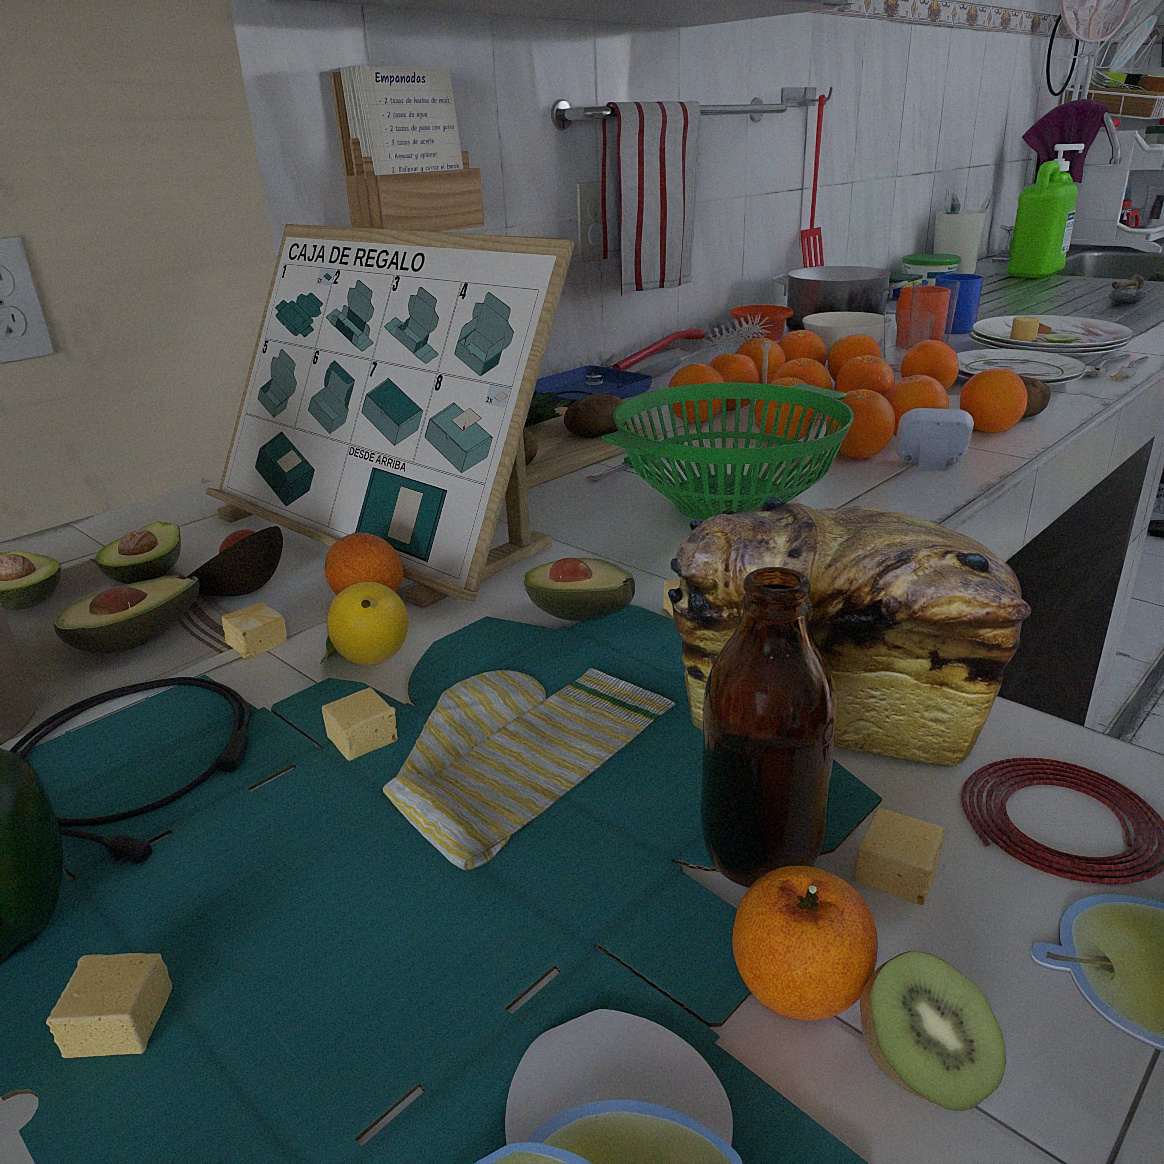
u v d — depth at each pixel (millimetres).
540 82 1289
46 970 446
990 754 574
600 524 933
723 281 1724
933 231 2295
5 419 924
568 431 1179
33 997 432
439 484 802
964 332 1675
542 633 729
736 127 1627
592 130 1384
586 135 1378
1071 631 1666
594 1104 361
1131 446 1363
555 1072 384
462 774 564
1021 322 1489
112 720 640
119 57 908
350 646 659
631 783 557
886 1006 367
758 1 1189
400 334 857
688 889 478
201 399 1063
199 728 628
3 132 857
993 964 432
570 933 455
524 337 760
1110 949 433
